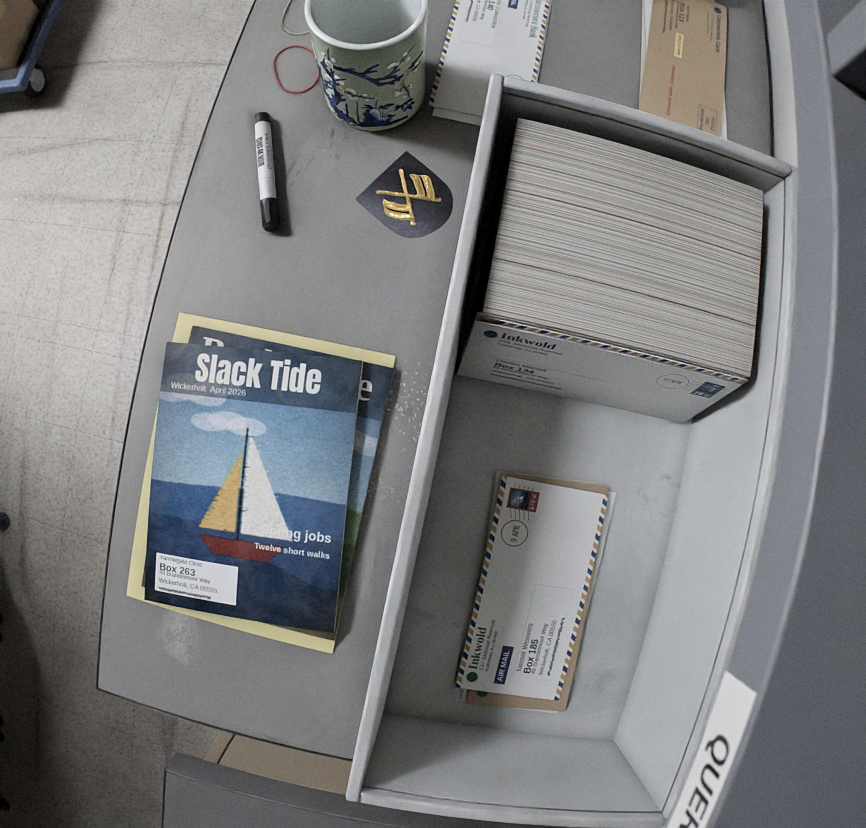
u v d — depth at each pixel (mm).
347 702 506
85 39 1458
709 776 78
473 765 437
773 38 527
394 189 524
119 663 506
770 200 426
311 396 500
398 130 527
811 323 81
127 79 1451
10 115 1447
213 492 496
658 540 510
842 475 75
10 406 1412
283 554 495
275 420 499
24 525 1399
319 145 526
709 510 455
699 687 400
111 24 1460
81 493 1404
